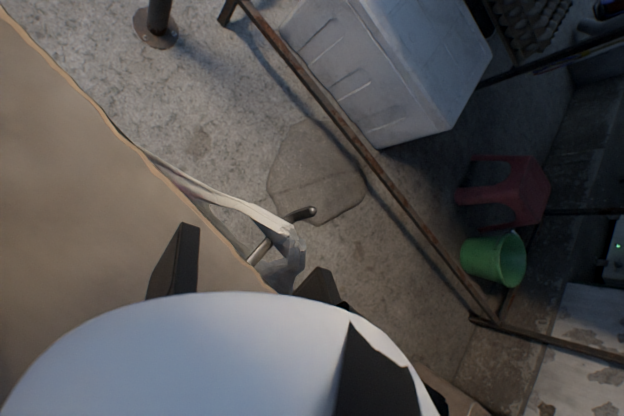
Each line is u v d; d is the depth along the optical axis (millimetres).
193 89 893
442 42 950
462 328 1468
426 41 914
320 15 892
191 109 888
